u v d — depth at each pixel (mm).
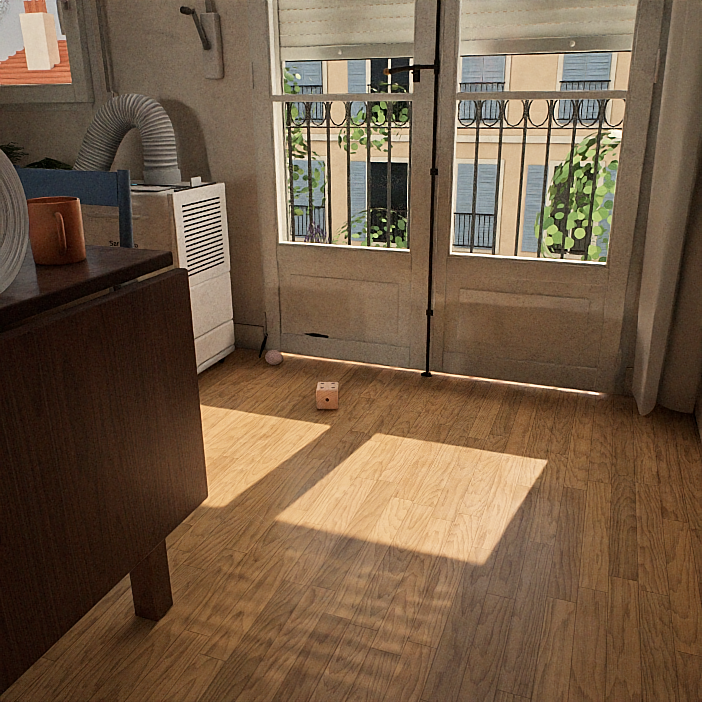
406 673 1235
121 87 2701
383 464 1949
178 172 2499
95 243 2398
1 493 833
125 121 2435
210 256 2479
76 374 932
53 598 938
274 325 2753
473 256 2383
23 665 900
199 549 1584
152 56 2611
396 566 1520
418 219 2405
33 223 1030
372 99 2331
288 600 1419
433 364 2564
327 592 1441
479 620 1360
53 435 904
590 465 1934
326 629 1340
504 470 1912
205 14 2433
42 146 2925
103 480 1010
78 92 2724
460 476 1883
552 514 1707
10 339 821
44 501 902
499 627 1341
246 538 1622
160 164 2448
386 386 2484
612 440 2075
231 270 2795
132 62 2649
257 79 2445
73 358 923
